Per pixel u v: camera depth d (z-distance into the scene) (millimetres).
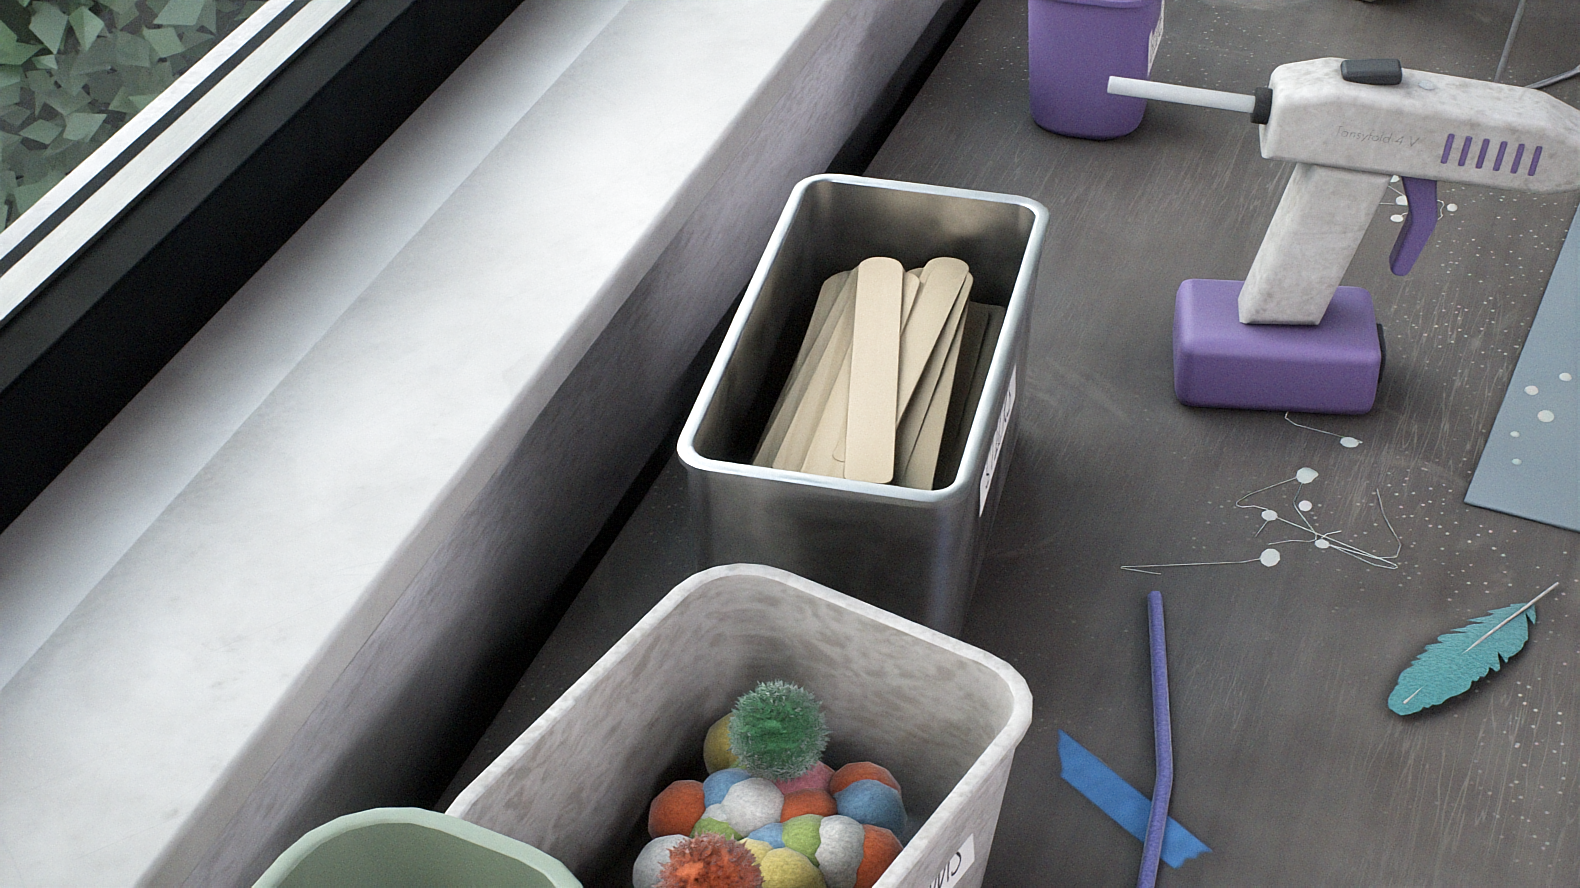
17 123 2318
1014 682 845
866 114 1364
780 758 844
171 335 971
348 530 894
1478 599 1008
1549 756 937
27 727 814
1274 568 1024
